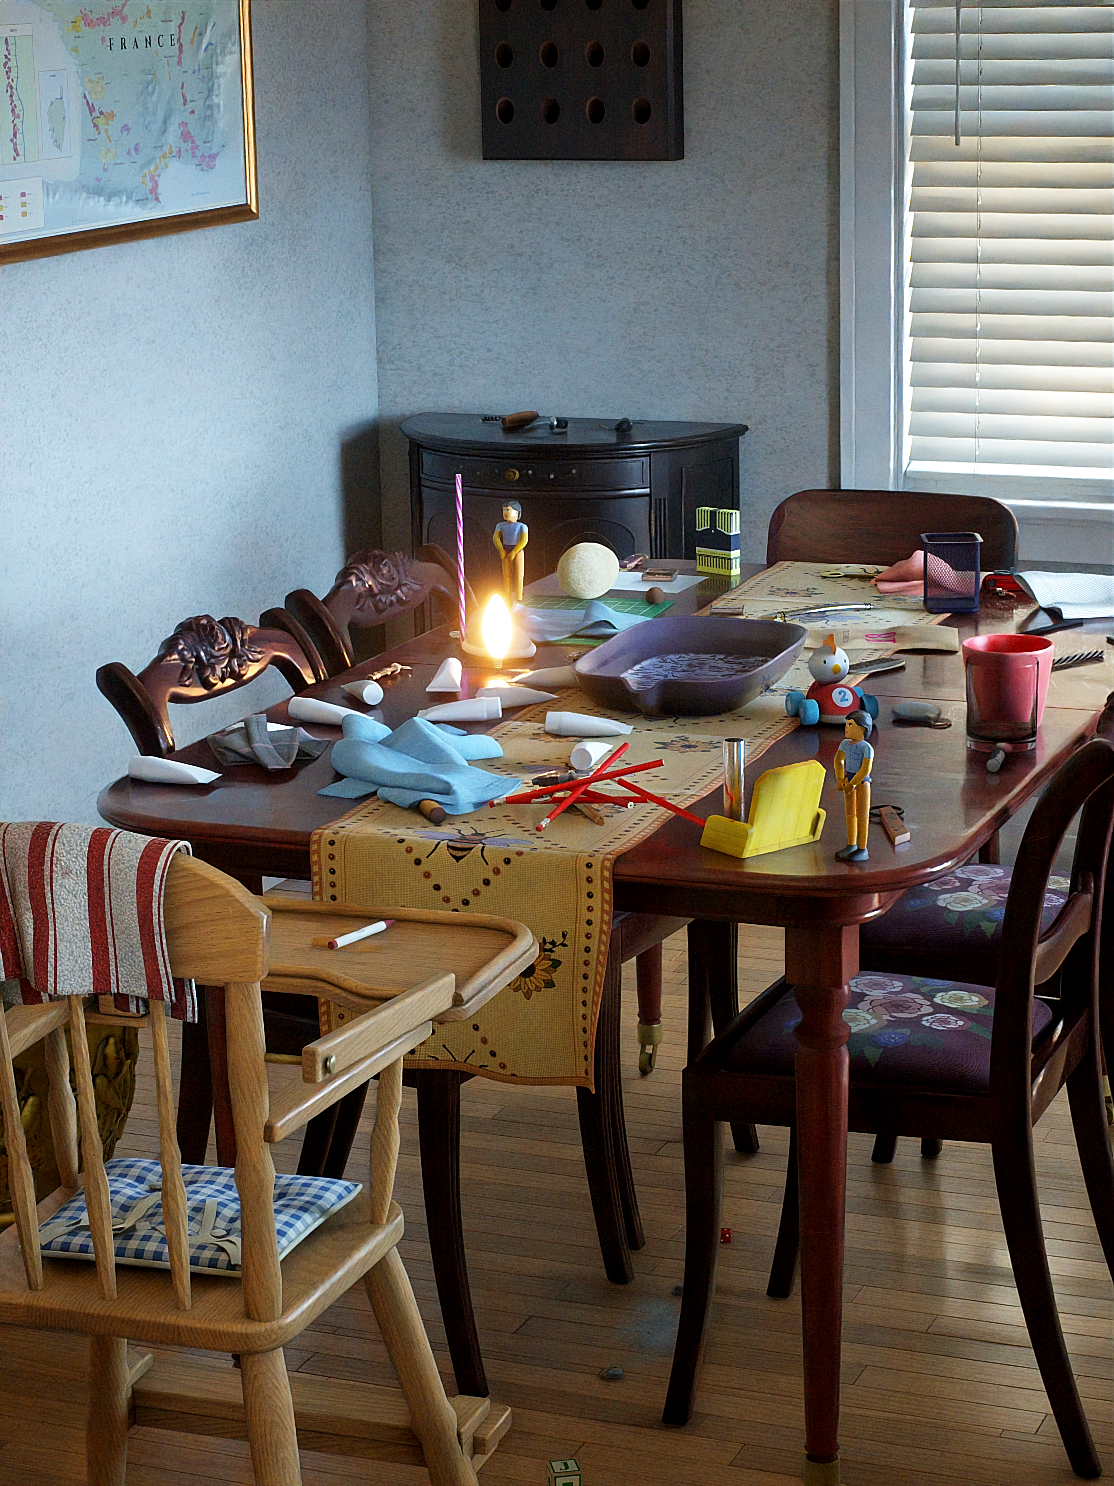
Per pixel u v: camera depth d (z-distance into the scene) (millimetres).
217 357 5632
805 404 5910
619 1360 3901
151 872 2520
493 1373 3872
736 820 3382
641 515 5780
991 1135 3516
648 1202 4393
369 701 3932
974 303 5772
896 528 4791
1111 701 3491
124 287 5320
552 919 3276
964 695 3931
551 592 4616
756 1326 3988
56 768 5230
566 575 4480
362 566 4359
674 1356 3699
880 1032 3631
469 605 4547
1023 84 5639
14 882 2567
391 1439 3021
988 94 5684
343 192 6037
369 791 3529
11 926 2584
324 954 2962
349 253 6079
